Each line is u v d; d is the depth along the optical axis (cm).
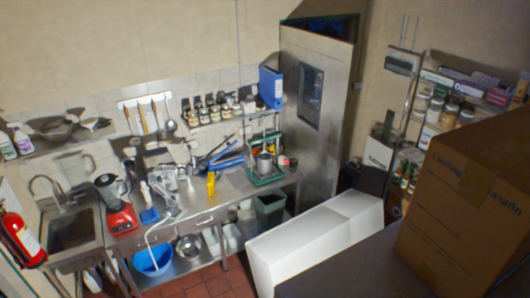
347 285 58.5
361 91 344.0
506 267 41.8
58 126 206.0
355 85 328.5
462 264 48.0
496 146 45.2
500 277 44.1
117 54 204.0
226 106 239.3
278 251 204.1
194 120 231.8
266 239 220.3
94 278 254.7
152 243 220.4
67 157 221.4
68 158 222.1
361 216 231.3
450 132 49.3
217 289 267.5
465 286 48.1
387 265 62.0
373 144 332.4
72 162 225.2
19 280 159.3
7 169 189.1
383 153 322.7
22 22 165.3
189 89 243.4
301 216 241.4
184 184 257.3
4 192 173.9
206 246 282.1
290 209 343.9
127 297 240.2
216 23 227.1
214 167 270.6
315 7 260.8
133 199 242.1
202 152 280.1
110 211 205.2
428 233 54.0
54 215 226.5
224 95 261.5
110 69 206.7
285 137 303.9
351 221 225.9
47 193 226.4
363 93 347.4
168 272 258.3
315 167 269.1
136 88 222.5
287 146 305.7
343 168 402.4
